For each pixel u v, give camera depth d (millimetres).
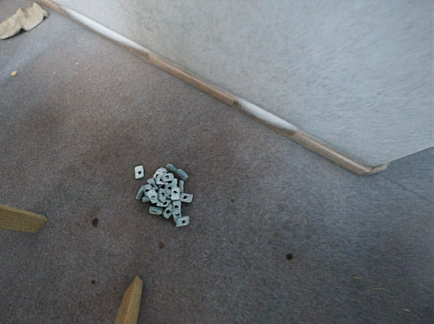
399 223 435
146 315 394
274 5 317
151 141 542
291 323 378
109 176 510
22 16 754
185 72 584
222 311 391
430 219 435
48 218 476
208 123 555
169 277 417
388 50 275
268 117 511
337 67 332
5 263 443
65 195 496
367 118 369
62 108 600
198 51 498
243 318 385
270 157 508
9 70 672
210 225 453
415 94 296
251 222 451
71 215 476
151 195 444
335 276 404
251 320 383
